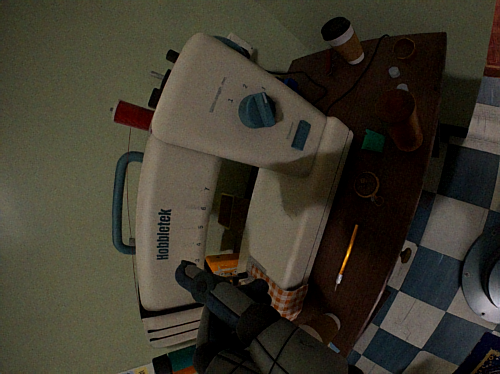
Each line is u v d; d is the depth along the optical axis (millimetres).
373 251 277
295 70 472
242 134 166
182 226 151
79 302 171
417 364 708
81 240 184
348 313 283
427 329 738
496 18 600
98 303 208
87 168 183
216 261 382
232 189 505
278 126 199
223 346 54
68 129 138
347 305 287
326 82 388
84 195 185
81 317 169
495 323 518
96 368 171
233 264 425
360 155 313
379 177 288
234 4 295
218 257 401
